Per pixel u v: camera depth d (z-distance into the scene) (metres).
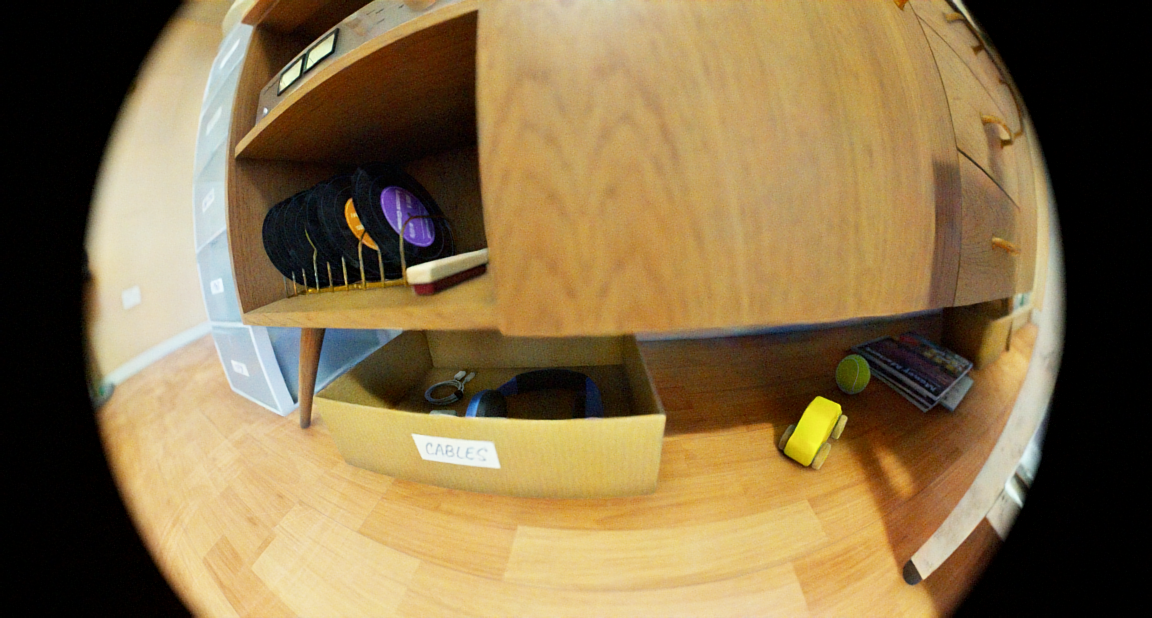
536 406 0.425
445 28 0.157
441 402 0.429
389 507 0.230
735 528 0.194
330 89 0.182
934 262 0.122
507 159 0.147
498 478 0.257
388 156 0.473
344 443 0.267
